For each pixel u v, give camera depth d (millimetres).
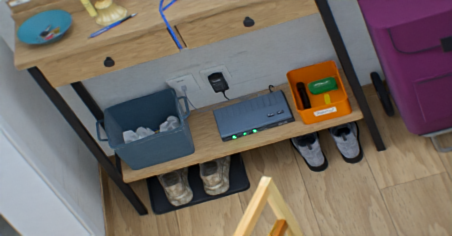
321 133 3114
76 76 2581
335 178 2958
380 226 2778
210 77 2983
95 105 2976
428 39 2542
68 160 2924
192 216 3007
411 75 2656
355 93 2775
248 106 2965
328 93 2954
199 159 2906
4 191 2639
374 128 2900
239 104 2983
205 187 3044
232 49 2947
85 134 2753
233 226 2931
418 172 2885
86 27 2544
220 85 2994
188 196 3042
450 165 2870
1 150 2516
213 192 3028
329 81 2956
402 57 2598
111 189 3193
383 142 3011
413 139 2986
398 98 2745
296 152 3083
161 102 2985
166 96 2972
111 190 3190
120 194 3165
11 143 2510
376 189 2882
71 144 3022
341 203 2880
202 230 2954
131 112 3003
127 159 2890
